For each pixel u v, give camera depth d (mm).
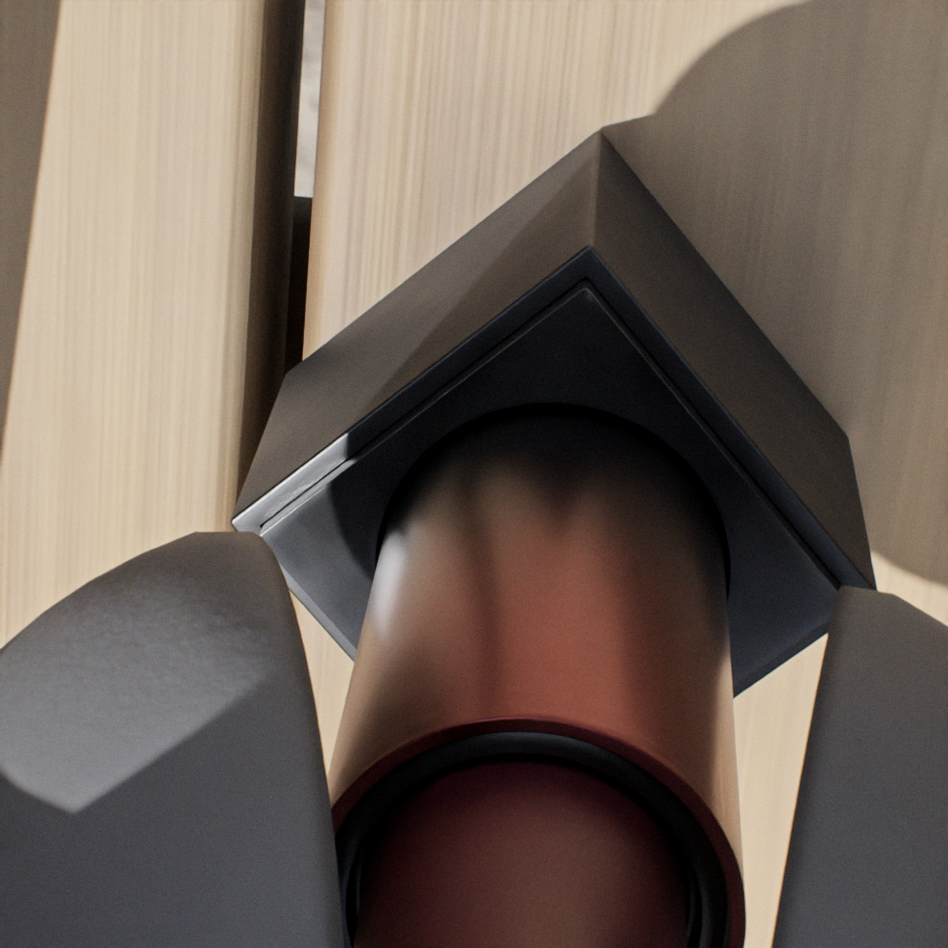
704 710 107
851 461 150
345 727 108
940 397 153
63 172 152
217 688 79
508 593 109
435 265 149
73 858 77
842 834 77
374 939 94
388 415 131
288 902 74
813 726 80
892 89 147
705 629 115
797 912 75
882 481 155
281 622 82
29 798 79
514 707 100
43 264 154
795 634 133
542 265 131
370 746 102
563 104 149
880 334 152
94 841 77
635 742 99
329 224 152
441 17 147
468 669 103
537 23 147
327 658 161
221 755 77
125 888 75
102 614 85
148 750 78
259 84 150
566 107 149
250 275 154
